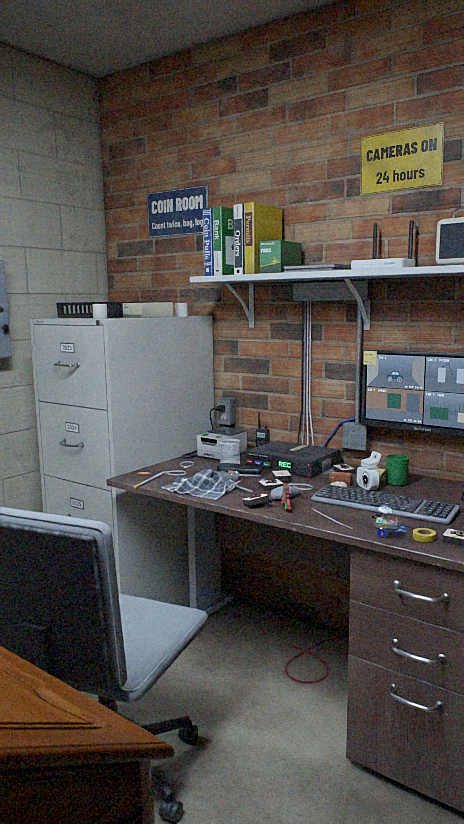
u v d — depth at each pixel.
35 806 0.688
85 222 2.960
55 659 1.480
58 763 0.699
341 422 2.430
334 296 2.329
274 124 2.418
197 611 1.862
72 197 2.886
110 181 2.991
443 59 2.016
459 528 1.738
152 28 2.411
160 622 1.793
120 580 2.435
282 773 1.821
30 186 2.701
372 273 1.999
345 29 2.193
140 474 2.311
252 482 2.203
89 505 2.474
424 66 2.054
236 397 2.736
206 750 1.918
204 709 2.111
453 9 1.975
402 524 1.774
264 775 1.814
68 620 1.429
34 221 2.735
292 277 2.177
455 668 1.587
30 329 2.527
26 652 1.488
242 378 2.701
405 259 2.028
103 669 1.427
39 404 2.569
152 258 2.906
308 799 1.725
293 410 2.569
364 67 2.173
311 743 1.943
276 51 2.365
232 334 2.696
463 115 2.006
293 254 2.328
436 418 2.126
